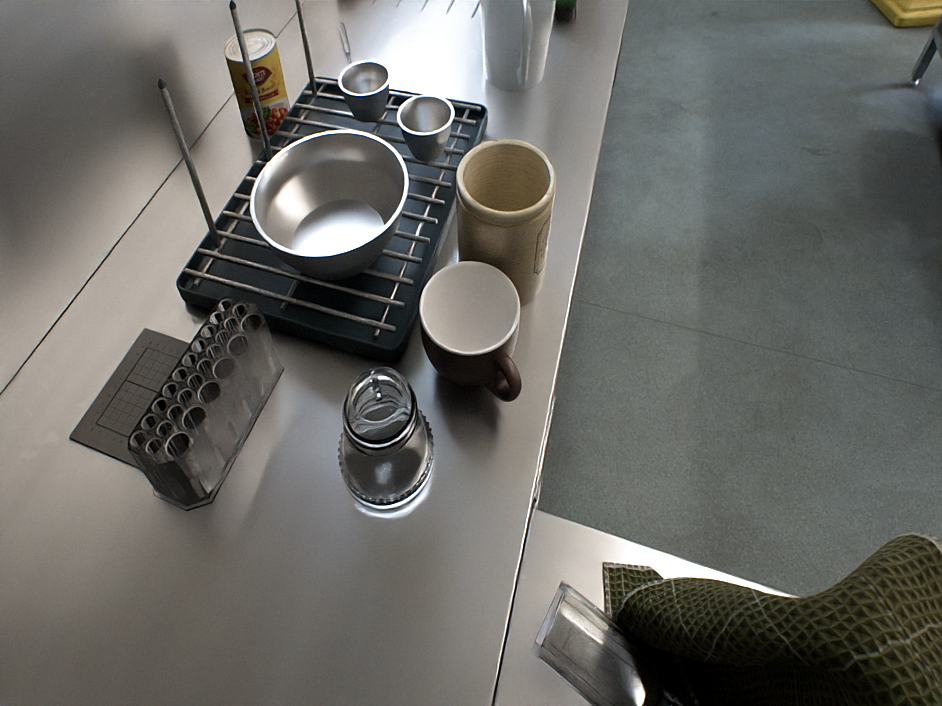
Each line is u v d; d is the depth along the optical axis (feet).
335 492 1.842
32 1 1.979
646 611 1.393
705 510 4.950
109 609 1.681
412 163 2.680
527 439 1.907
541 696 1.506
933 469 5.036
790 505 4.933
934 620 0.983
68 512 1.851
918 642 0.960
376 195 2.367
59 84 2.126
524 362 2.071
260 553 1.748
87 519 1.835
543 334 2.133
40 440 2.001
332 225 2.341
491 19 3.375
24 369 2.171
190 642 1.621
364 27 3.401
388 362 2.102
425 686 1.533
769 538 4.793
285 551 1.748
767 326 5.949
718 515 4.920
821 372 5.621
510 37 3.257
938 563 1.026
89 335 2.244
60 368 2.165
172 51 2.629
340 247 2.272
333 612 1.646
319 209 2.397
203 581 1.711
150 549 1.772
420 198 2.418
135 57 2.436
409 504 1.808
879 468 5.067
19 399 2.098
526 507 1.783
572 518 4.973
